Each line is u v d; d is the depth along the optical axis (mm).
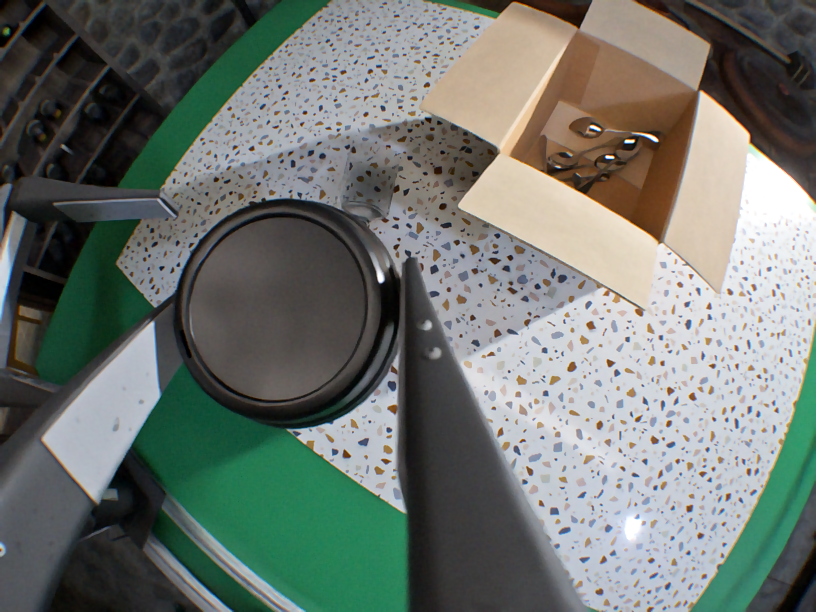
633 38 302
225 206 501
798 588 702
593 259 244
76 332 511
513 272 421
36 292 1126
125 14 956
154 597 1176
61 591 1229
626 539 333
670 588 302
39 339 1610
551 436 377
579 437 372
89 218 126
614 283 234
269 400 85
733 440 332
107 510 338
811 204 366
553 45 316
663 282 391
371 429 407
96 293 518
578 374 387
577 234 255
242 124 535
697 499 326
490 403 395
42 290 1194
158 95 1407
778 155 608
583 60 361
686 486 334
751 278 369
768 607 734
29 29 586
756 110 601
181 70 1440
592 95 409
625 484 350
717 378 354
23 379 92
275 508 401
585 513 350
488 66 312
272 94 541
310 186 485
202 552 399
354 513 389
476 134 299
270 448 418
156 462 436
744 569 280
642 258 249
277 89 542
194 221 506
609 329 391
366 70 521
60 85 882
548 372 392
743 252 378
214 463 424
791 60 586
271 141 515
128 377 71
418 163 468
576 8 737
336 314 89
